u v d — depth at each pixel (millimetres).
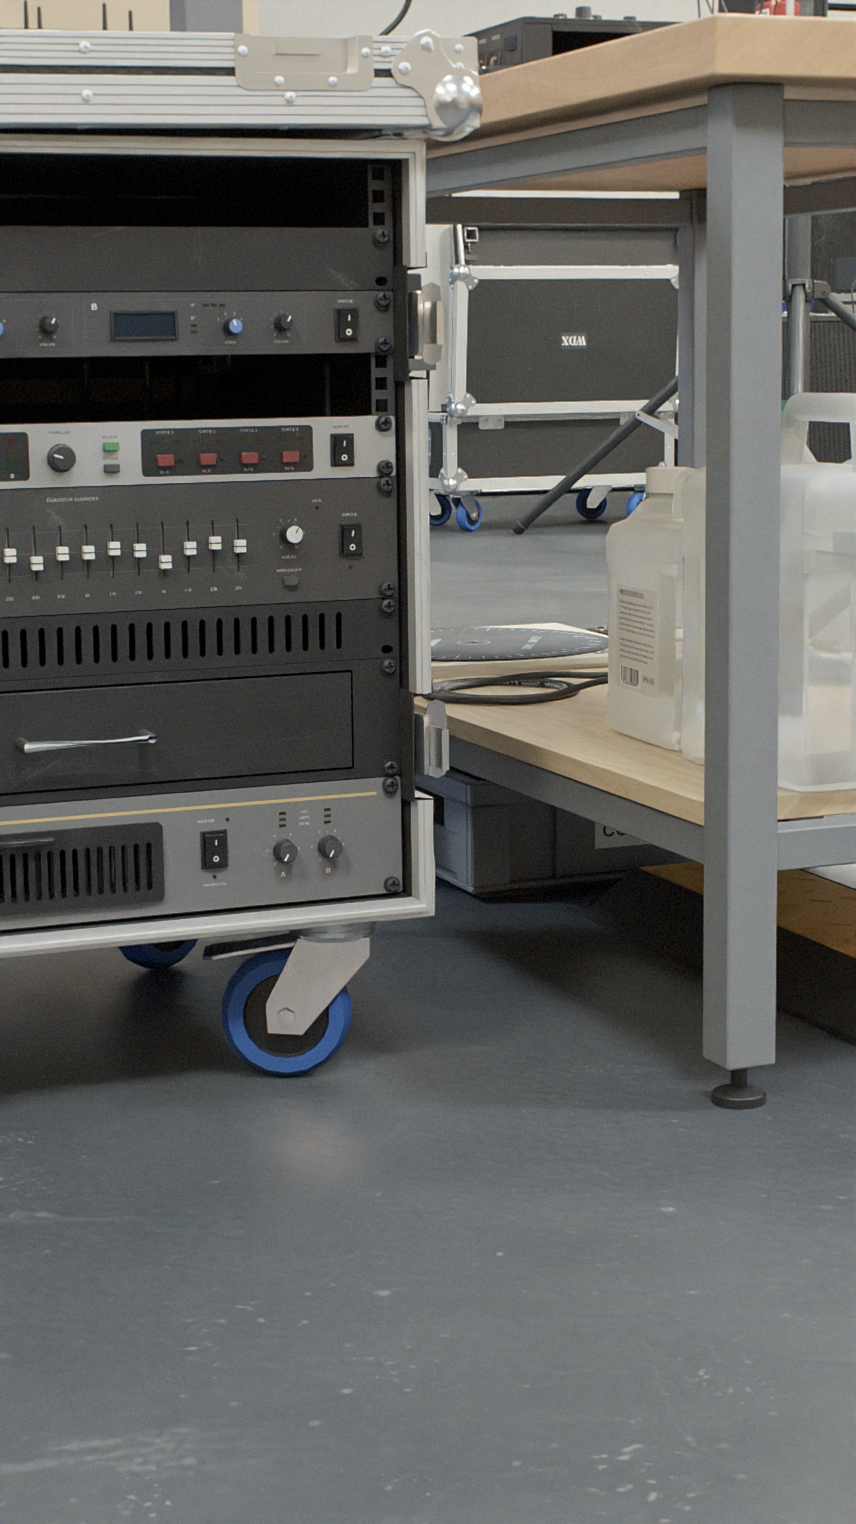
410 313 1846
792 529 6063
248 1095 1897
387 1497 1232
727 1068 1836
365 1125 1821
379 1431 1307
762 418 1768
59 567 1795
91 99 1691
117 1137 1800
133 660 1908
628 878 2472
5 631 2314
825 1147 1757
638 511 2141
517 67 1977
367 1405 1339
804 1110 1842
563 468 7603
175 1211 1644
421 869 1899
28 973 2278
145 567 1814
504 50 2408
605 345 7506
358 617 1879
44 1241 1592
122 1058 2001
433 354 1877
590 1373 1377
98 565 1801
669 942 2317
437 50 1777
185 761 1844
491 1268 1535
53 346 1767
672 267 7526
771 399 1768
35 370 2289
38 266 1755
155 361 2328
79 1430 1313
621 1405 1335
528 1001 2158
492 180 2124
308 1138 1792
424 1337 1430
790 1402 1336
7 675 1789
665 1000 2155
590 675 2483
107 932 1816
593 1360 1394
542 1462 1268
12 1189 1692
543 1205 1646
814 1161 1728
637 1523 1201
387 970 2272
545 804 2564
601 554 6718
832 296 6818
